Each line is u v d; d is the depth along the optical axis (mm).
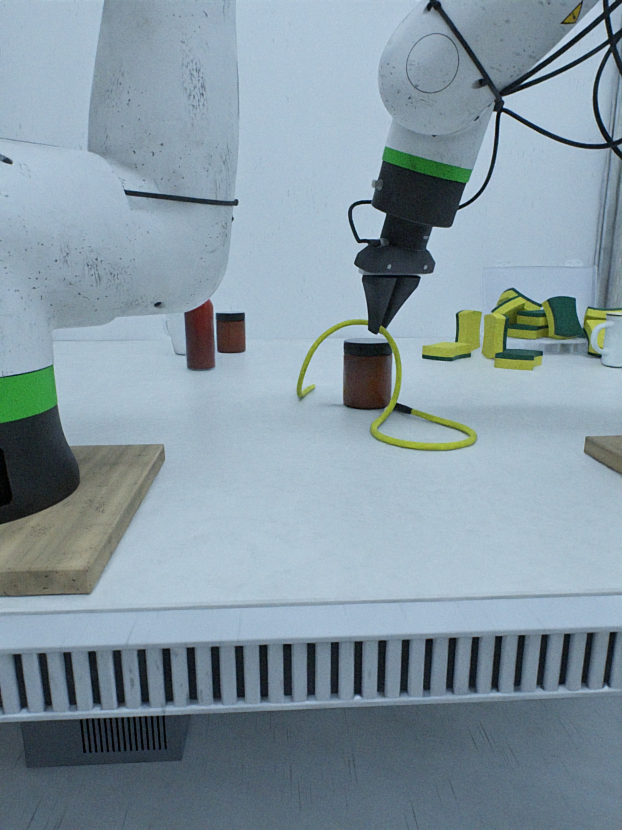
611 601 341
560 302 1273
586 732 1127
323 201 1528
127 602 336
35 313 413
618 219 1535
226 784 1016
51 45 1410
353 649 314
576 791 1000
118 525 405
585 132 1523
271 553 394
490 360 1212
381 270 705
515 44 481
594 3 481
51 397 439
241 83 1451
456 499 484
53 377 447
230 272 1555
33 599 340
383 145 1501
